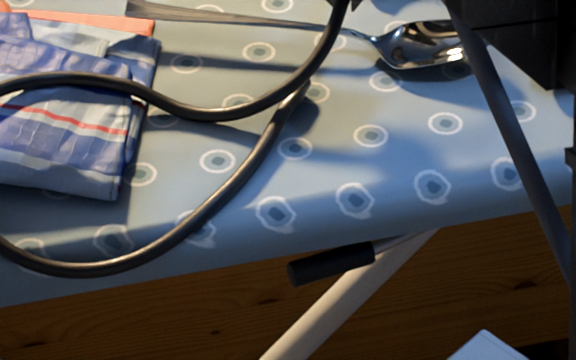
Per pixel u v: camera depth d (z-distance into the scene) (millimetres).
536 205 444
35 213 766
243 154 797
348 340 1521
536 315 1567
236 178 772
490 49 860
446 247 1466
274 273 1432
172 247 752
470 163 793
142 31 867
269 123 800
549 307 1564
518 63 345
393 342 1540
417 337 1544
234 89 834
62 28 858
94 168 771
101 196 764
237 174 774
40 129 784
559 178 798
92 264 744
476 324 1553
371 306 1496
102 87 815
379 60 852
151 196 775
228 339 1477
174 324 1445
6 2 876
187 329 1454
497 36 342
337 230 783
